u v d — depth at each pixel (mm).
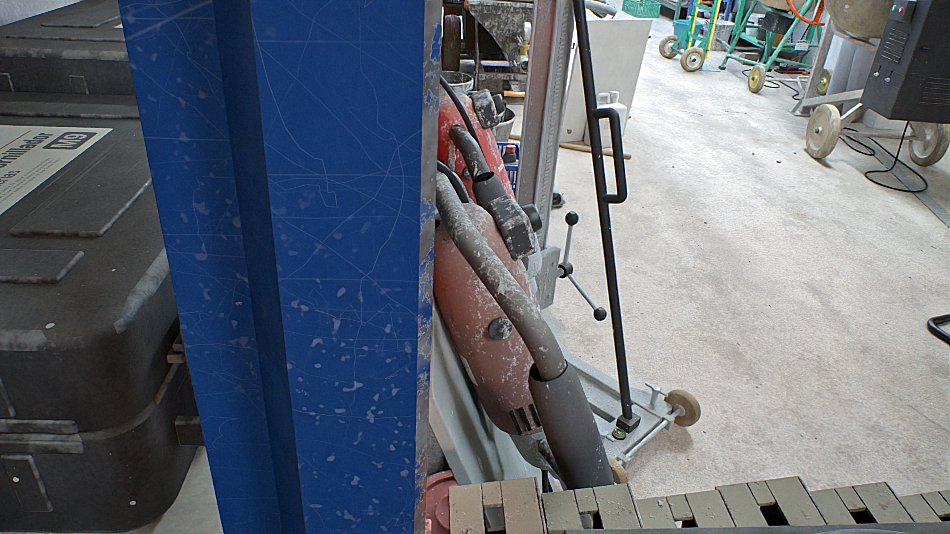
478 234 495
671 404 1691
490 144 903
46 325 263
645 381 1857
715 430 1698
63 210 347
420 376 151
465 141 793
